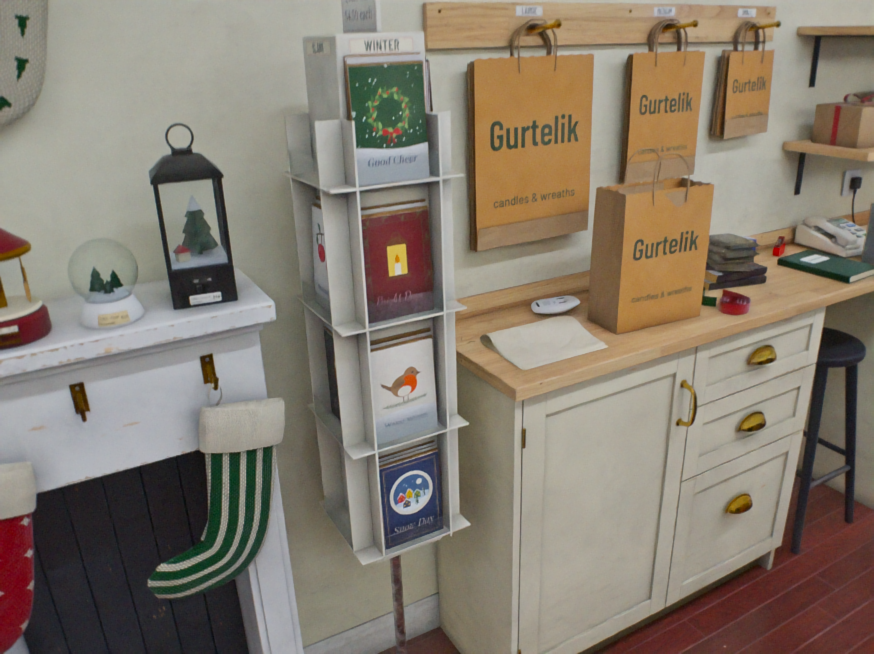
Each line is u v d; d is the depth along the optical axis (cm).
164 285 129.0
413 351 129.1
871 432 235.3
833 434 248.3
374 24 110.0
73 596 142.0
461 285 168.4
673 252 157.7
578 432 151.6
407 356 128.7
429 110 118.8
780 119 205.4
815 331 183.3
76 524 137.8
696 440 172.1
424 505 140.8
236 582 159.0
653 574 181.8
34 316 105.1
